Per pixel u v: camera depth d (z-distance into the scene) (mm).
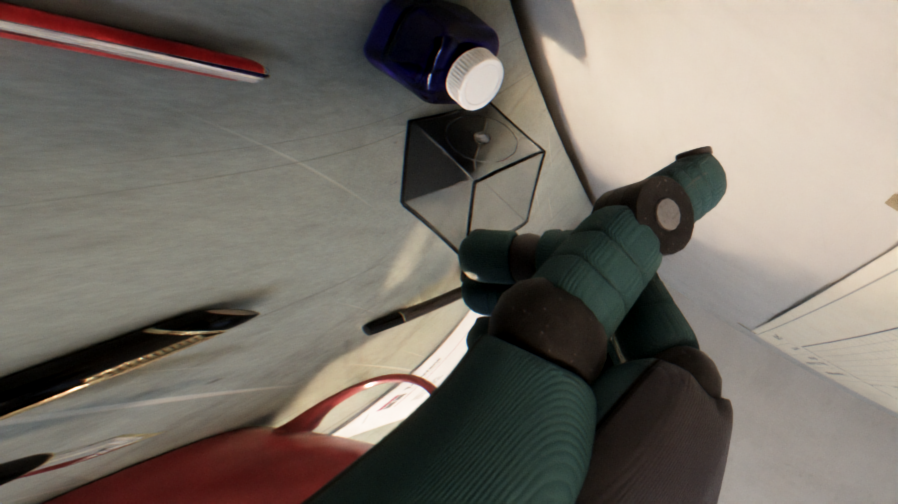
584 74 320
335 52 162
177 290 183
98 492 220
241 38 146
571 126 441
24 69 135
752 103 243
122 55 132
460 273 336
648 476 52
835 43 181
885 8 156
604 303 67
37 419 192
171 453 232
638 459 53
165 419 219
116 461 222
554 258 67
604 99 337
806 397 1041
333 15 156
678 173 95
